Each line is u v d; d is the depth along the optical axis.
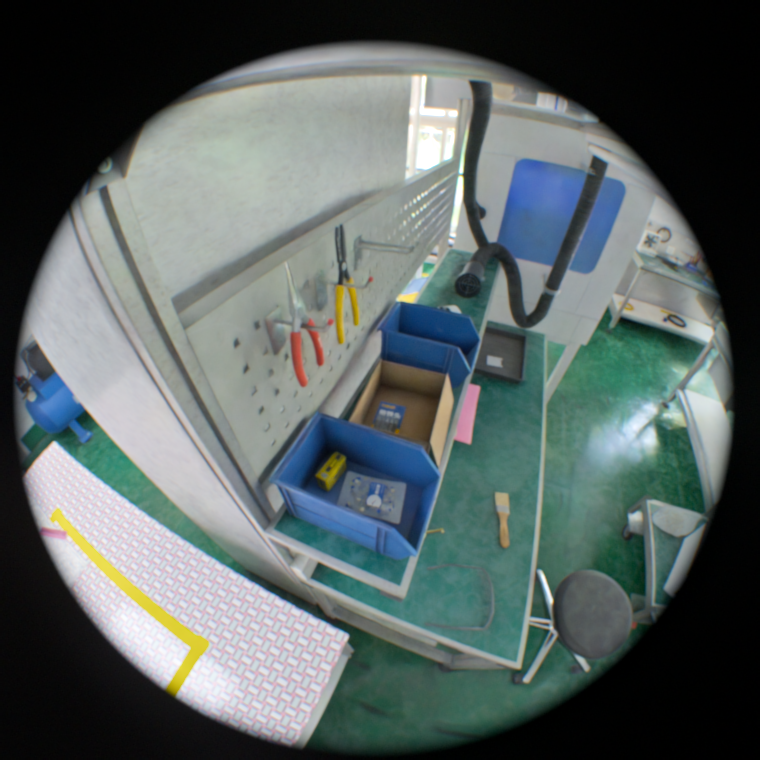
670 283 2.915
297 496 0.478
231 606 0.723
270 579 1.351
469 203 1.156
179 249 0.311
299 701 0.590
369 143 0.610
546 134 1.046
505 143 1.129
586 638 0.902
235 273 0.399
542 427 1.121
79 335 0.348
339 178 0.553
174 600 0.720
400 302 0.837
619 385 2.463
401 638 1.126
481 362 1.365
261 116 0.340
